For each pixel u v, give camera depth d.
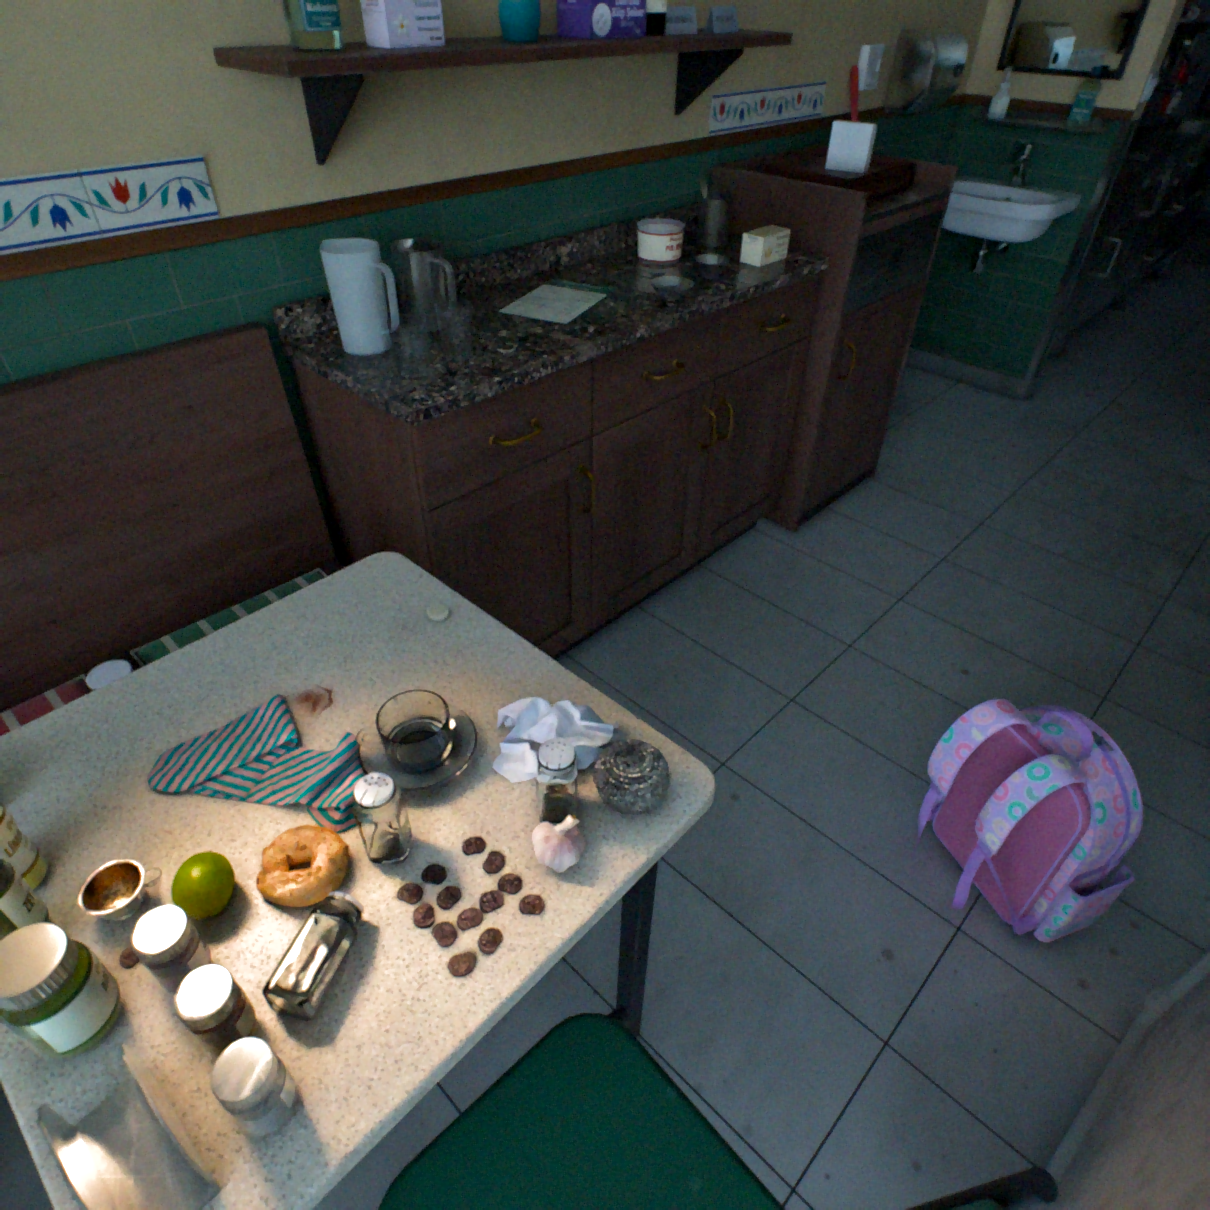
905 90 2.698
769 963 1.499
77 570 1.407
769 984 1.468
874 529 2.690
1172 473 3.034
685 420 1.987
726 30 1.864
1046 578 2.485
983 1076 1.350
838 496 2.836
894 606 2.361
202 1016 0.625
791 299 2.078
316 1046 0.684
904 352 2.648
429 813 0.876
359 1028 0.697
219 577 1.607
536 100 1.751
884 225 2.142
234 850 0.835
